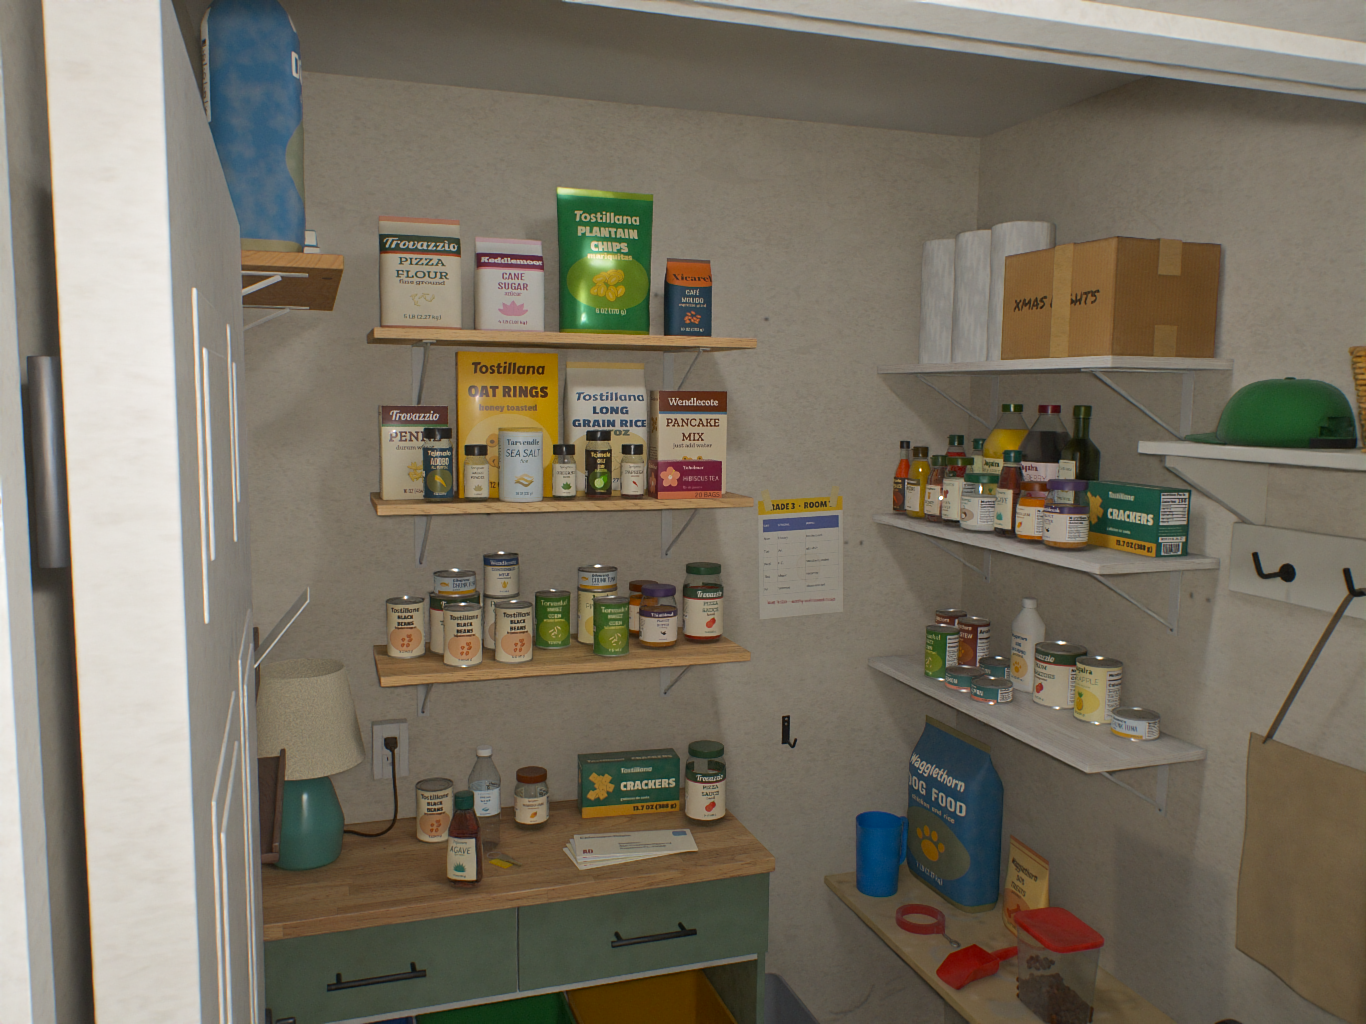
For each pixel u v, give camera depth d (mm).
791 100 2289
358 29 1872
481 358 2124
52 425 463
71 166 455
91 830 486
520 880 2050
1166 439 2062
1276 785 1775
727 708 2561
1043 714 2191
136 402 473
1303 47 547
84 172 456
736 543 2522
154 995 502
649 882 2086
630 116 2334
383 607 2285
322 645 2254
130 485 475
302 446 2199
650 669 2489
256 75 1376
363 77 2158
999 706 2244
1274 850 1784
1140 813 2152
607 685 2461
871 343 2574
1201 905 2008
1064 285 1950
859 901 2549
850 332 2554
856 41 1904
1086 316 1904
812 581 2594
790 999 2566
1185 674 2031
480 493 2066
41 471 463
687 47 1948
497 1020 2427
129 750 487
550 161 2291
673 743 2528
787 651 2594
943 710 2751
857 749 2685
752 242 2452
